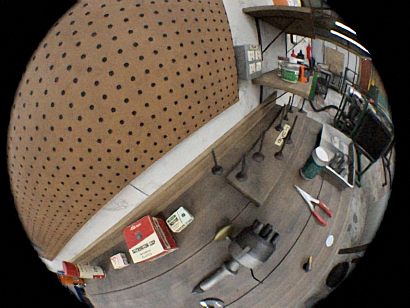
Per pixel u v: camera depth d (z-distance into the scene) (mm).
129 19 66
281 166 316
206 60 189
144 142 199
